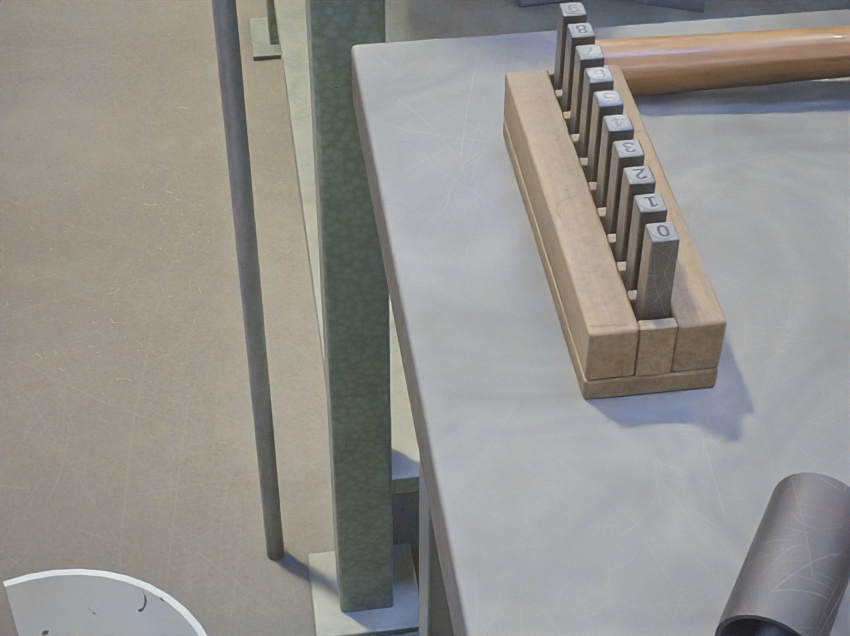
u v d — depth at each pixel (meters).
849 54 0.832
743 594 0.563
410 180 0.797
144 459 1.601
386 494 1.346
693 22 0.910
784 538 0.577
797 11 1.908
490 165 0.806
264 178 1.953
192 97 2.084
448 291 0.733
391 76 0.867
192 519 1.542
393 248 0.757
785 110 0.844
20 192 1.930
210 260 1.835
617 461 0.654
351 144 1.093
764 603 0.555
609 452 0.658
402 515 1.546
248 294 1.273
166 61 2.149
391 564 1.411
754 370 0.695
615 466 0.652
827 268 0.747
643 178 0.663
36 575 0.923
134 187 1.938
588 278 0.679
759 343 0.708
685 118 0.838
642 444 0.661
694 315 0.662
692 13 1.904
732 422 0.671
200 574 1.491
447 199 0.785
